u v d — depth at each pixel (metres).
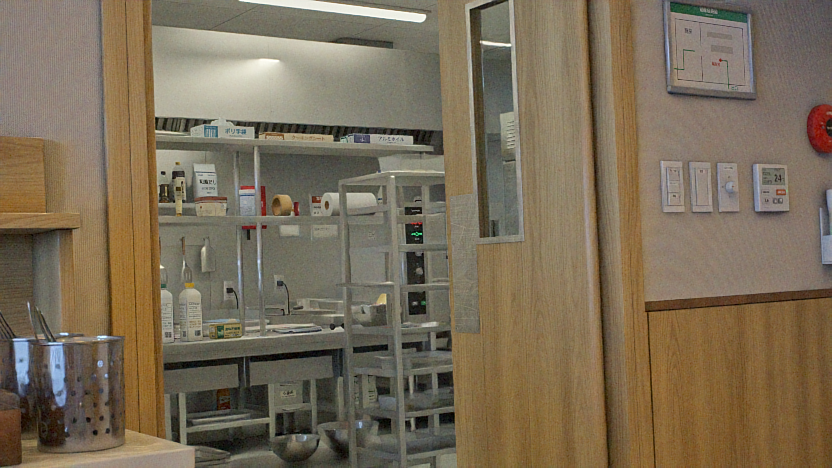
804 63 2.899
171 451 1.268
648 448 2.475
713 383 2.630
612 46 2.473
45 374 1.281
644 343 2.485
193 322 4.390
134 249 1.809
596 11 2.506
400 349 4.351
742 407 2.686
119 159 1.801
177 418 6.291
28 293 1.694
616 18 2.485
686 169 2.612
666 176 2.570
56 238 1.594
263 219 4.526
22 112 1.727
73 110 1.773
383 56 6.843
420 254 7.178
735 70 2.728
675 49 2.604
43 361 1.282
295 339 4.580
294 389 6.972
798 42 2.889
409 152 5.050
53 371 1.276
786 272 2.812
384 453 4.473
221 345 4.387
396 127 6.873
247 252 7.280
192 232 7.062
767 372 2.748
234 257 7.224
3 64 1.713
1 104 1.709
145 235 1.820
